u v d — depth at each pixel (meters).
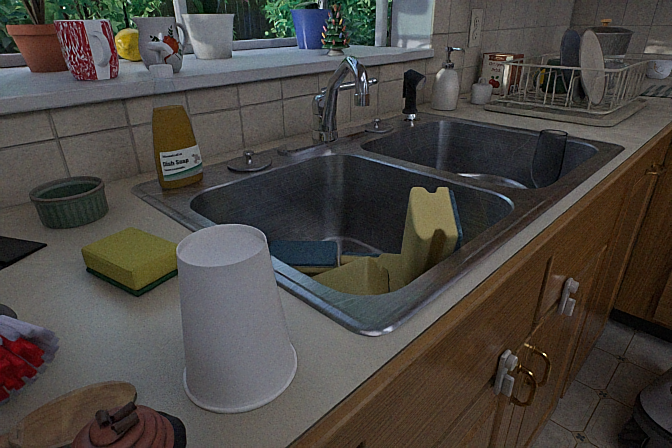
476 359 0.539
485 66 1.454
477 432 0.666
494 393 0.637
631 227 1.219
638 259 1.580
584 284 0.940
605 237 0.946
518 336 0.657
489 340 0.554
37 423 0.290
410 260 0.545
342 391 0.319
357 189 0.870
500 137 1.031
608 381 1.492
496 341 0.578
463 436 0.608
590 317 1.169
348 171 0.868
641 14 1.794
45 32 0.798
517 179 1.030
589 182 0.702
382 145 0.982
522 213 0.591
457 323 0.391
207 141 0.839
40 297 0.431
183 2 1.144
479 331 0.513
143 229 0.566
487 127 1.048
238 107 0.865
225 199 0.717
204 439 0.284
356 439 0.314
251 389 0.302
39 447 0.271
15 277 0.465
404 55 1.171
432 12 1.232
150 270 0.433
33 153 0.639
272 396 0.312
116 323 0.393
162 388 0.324
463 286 0.440
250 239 0.310
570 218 0.582
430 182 0.741
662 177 1.445
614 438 1.293
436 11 1.235
